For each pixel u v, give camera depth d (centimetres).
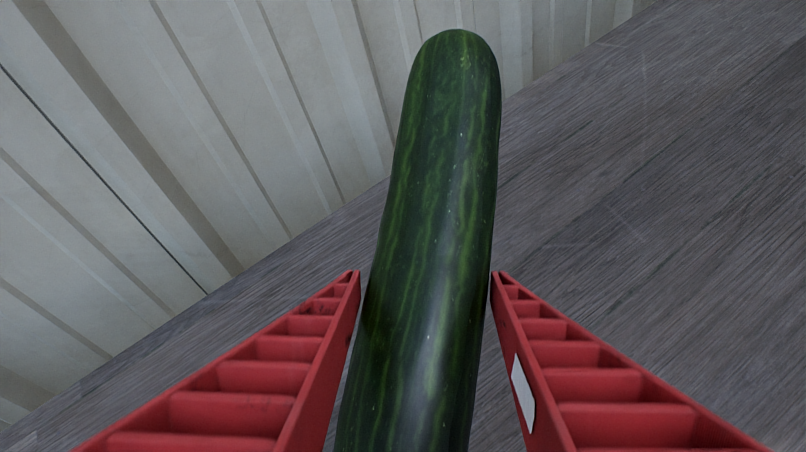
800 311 25.8
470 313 13.3
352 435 12.5
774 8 44.4
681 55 42.7
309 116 48.9
